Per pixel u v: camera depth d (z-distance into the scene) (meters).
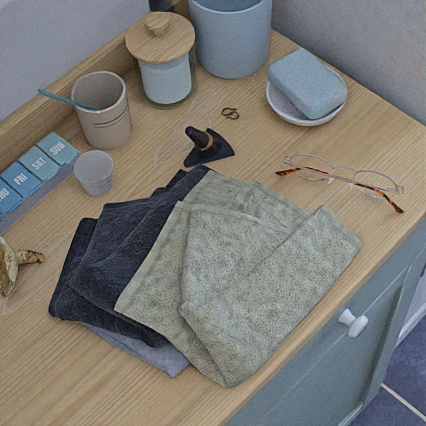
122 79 0.966
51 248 0.844
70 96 0.915
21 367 0.772
